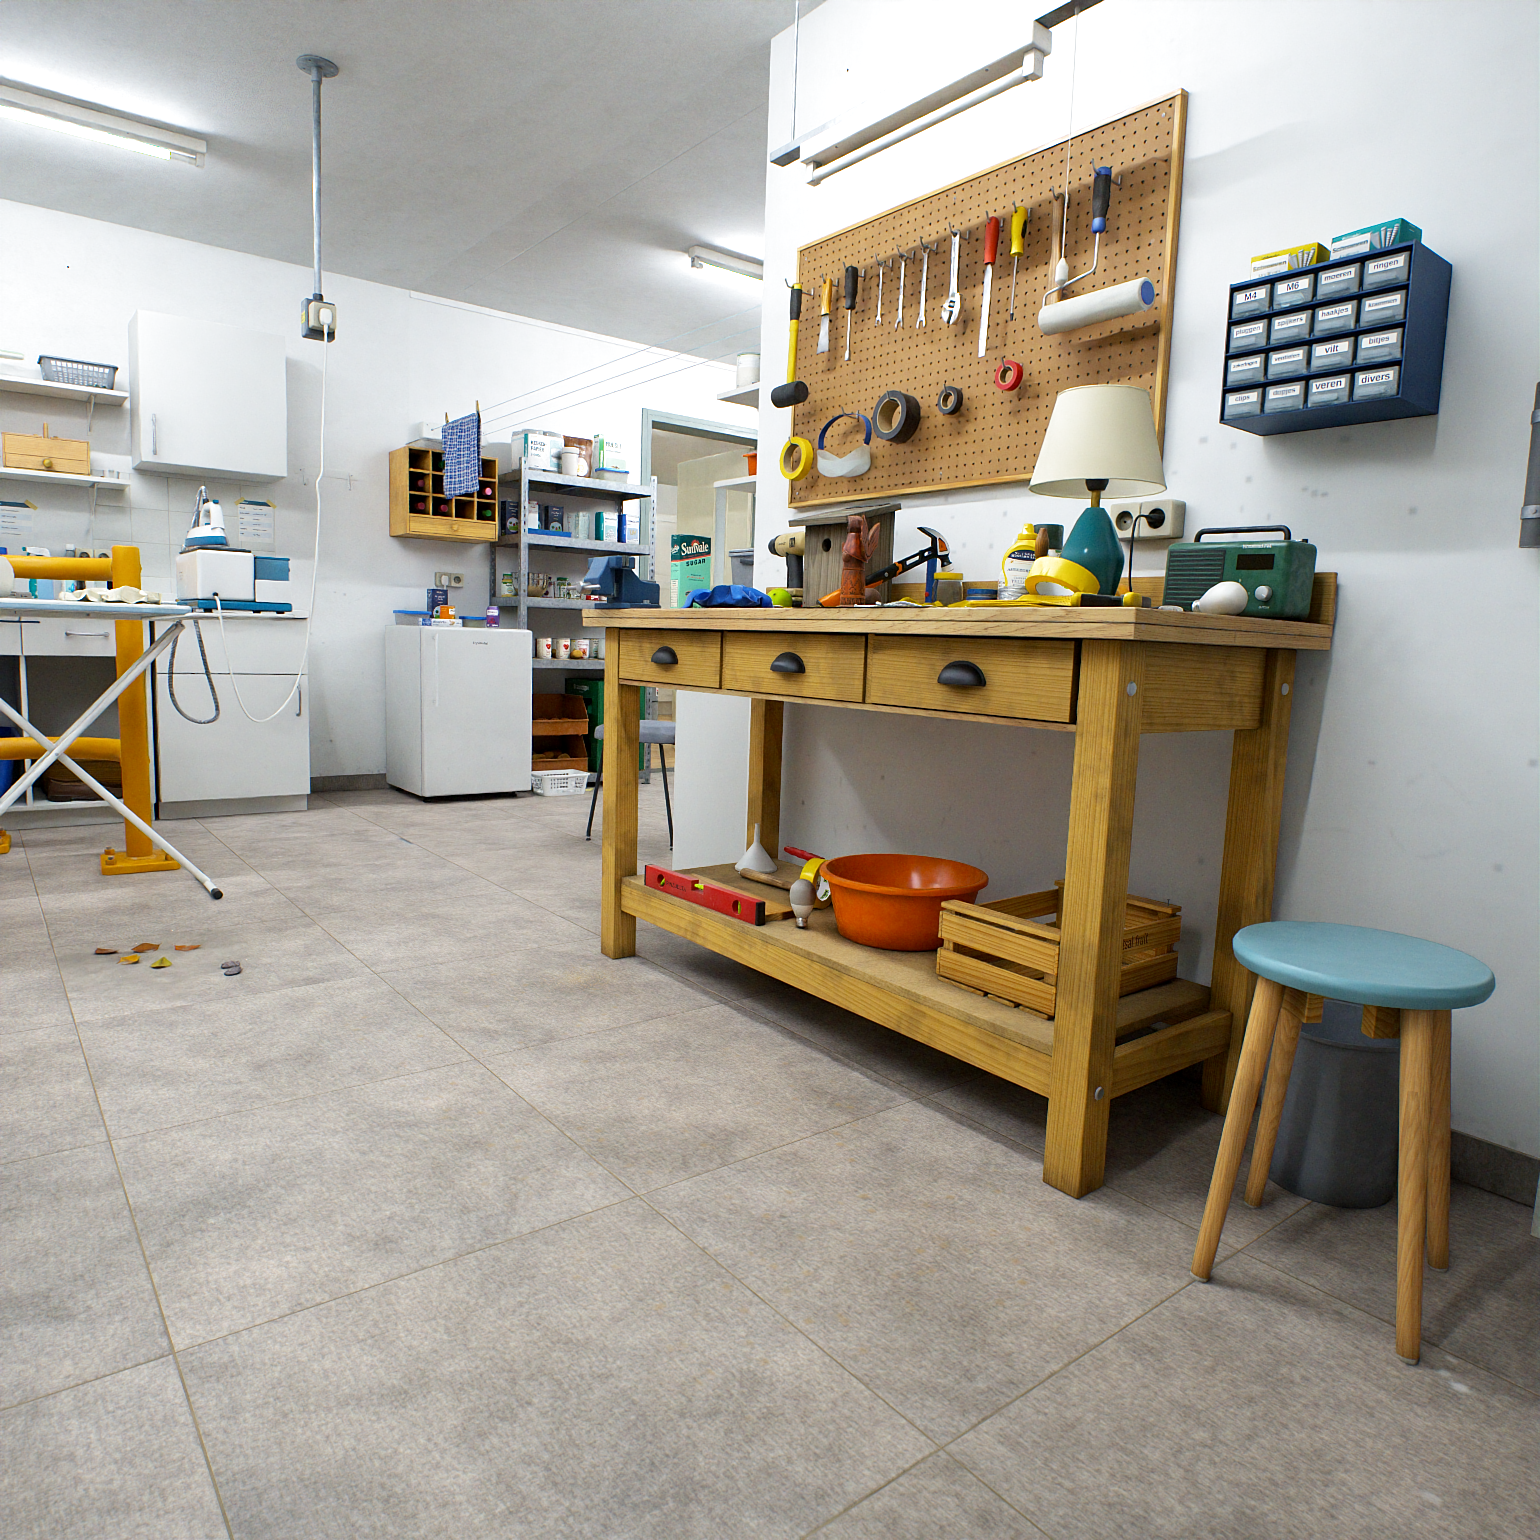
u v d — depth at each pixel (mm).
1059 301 2141
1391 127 1687
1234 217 1903
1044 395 2227
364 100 3320
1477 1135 1666
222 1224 1440
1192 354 1983
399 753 5211
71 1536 931
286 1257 1371
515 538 5365
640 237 4418
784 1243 1452
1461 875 1668
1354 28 1721
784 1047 2161
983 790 2447
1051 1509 1009
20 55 3081
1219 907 1887
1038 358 2234
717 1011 2356
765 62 3031
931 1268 1405
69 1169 1564
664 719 10710
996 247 2265
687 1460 1056
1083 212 2127
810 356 2814
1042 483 1875
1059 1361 1226
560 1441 1075
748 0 2733
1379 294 1603
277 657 4507
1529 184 1542
